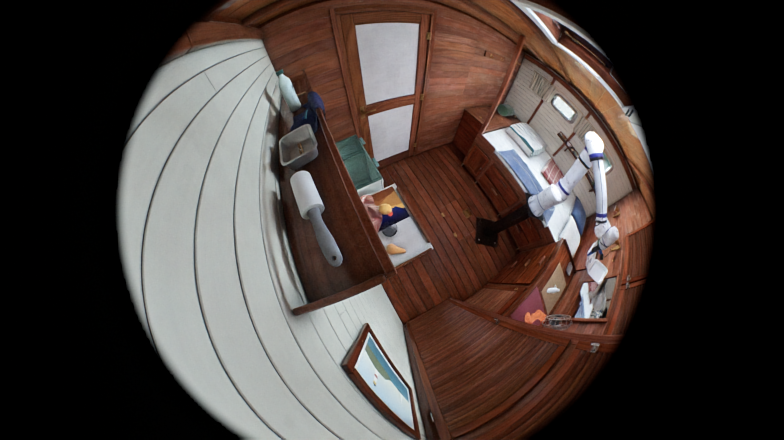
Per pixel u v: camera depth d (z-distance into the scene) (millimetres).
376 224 1003
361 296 654
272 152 377
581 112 535
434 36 701
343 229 311
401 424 110
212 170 125
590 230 778
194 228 82
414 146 2089
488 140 1519
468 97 1546
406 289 1614
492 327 566
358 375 193
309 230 312
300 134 401
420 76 1106
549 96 910
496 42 719
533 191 1230
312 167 377
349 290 202
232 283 110
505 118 1706
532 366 161
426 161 2254
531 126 1577
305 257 290
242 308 105
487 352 407
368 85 1044
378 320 675
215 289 80
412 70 1030
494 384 205
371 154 1871
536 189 1240
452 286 1591
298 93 596
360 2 333
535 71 845
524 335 339
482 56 937
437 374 436
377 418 113
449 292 1567
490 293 1193
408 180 2134
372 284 205
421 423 156
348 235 306
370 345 368
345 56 715
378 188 1231
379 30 599
